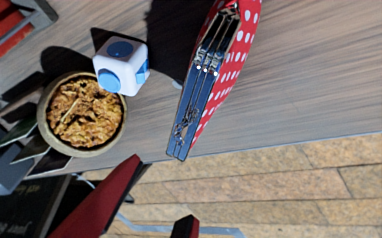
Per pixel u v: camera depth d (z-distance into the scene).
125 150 0.394
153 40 0.261
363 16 0.193
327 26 0.204
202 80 0.162
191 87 0.167
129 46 0.258
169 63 0.272
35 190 1.514
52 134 0.271
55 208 1.373
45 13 0.267
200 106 0.174
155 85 0.296
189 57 0.260
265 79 0.249
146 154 0.383
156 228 2.541
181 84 0.283
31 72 0.349
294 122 0.269
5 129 0.469
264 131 0.288
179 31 0.246
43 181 1.520
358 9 0.191
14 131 0.362
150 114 0.328
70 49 0.302
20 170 0.470
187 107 0.179
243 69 0.250
